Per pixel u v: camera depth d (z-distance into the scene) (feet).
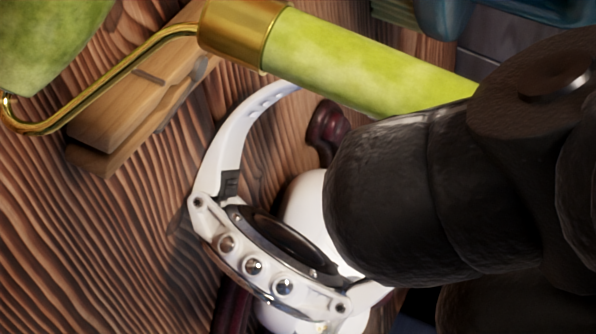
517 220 0.326
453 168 0.330
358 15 1.501
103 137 0.836
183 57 0.909
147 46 0.654
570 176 0.301
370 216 0.343
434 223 0.336
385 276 0.352
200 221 1.154
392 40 1.752
